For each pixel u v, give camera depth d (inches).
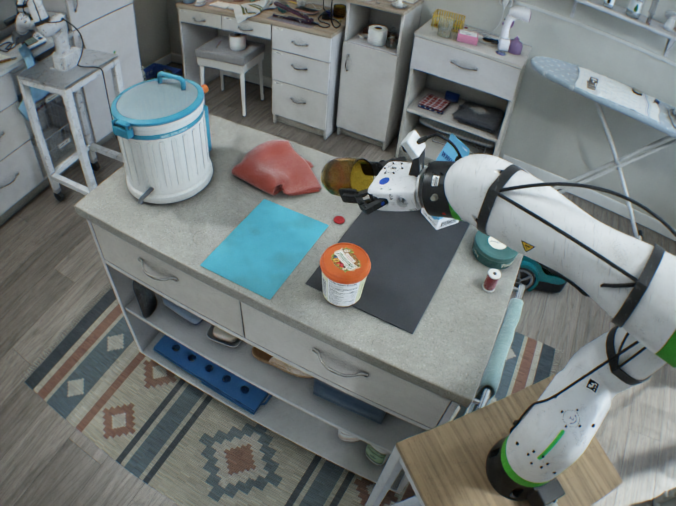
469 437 39.18
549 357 84.54
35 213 102.75
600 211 115.77
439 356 42.55
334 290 43.93
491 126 107.28
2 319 81.87
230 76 150.58
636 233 103.21
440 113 112.53
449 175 26.47
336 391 57.41
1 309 83.44
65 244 96.72
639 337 20.92
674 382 80.54
